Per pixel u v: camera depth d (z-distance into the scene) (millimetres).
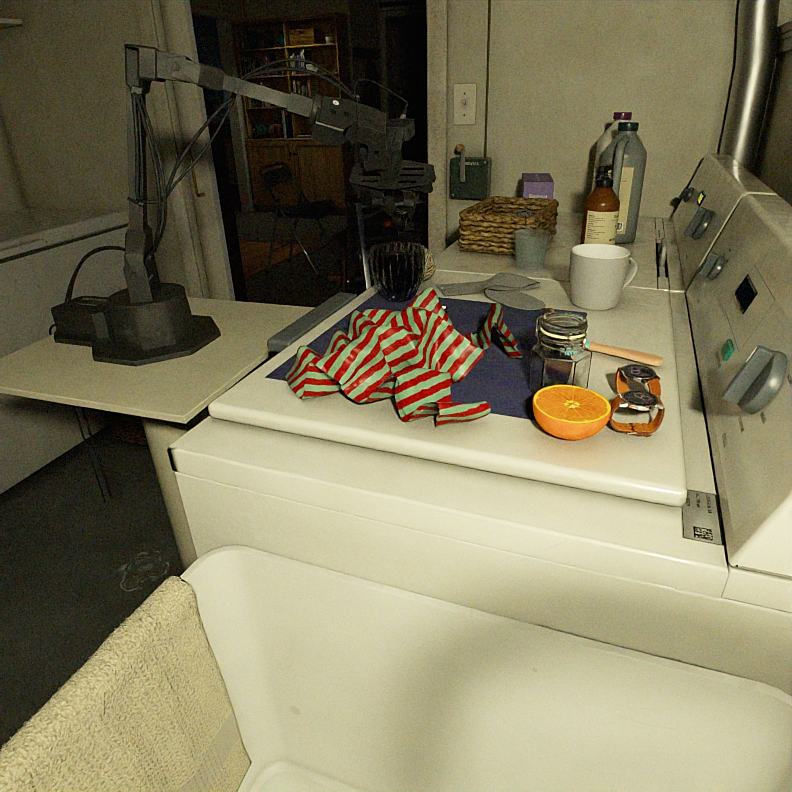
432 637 485
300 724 611
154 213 2316
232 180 8647
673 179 1610
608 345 738
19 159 2449
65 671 1380
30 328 1976
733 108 1414
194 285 2391
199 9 5534
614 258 809
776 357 477
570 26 1534
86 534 1830
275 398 631
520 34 1585
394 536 528
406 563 539
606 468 501
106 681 411
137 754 445
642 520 472
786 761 383
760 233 712
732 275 751
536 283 962
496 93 1676
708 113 1509
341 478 535
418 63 9588
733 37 1415
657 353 713
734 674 461
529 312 850
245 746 609
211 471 581
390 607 488
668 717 429
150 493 2018
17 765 350
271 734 633
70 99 2216
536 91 1636
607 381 648
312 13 5934
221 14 5833
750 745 410
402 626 492
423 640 490
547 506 491
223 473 576
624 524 468
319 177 6407
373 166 952
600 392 625
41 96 2259
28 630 1491
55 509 1946
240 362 890
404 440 552
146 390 813
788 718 382
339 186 6370
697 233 1061
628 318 822
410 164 1003
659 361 666
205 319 1040
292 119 6261
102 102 2170
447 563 520
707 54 1452
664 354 710
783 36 1279
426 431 563
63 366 894
